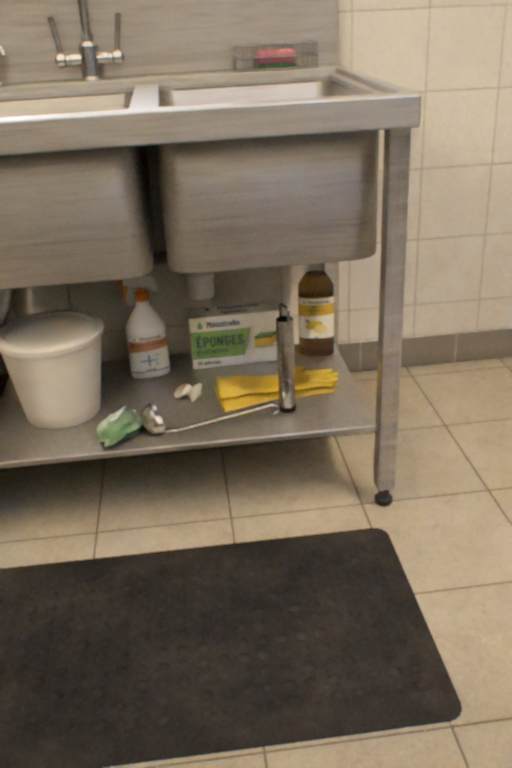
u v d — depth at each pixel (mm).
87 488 1826
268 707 1229
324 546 1583
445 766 1129
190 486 1814
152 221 1735
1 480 1873
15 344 1598
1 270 1442
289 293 2185
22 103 1724
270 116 1276
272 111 1272
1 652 1357
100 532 1672
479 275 2229
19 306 2109
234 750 1171
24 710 1245
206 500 1761
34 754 1171
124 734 1196
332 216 1470
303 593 1462
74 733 1200
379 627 1372
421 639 1347
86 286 2106
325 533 1630
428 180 2081
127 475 1868
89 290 2112
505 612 1403
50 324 1689
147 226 1475
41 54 1806
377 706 1222
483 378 2241
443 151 2049
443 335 2296
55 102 1731
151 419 1597
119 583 1510
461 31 1914
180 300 2156
